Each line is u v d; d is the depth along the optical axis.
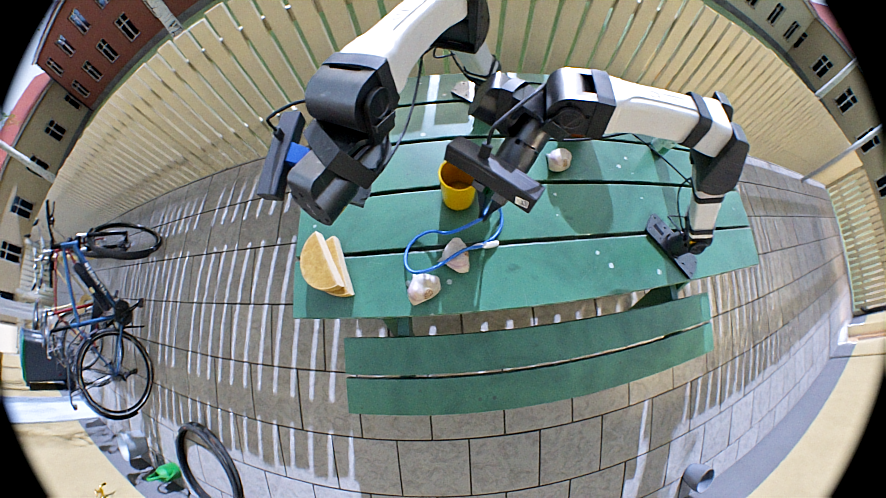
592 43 0.832
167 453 0.962
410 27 0.195
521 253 0.523
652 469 0.855
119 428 0.969
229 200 1.481
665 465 0.846
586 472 0.917
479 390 0.713
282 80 0.959
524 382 0.710
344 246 0.551
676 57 0.753
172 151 1.141
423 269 0.527
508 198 0.282
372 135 0.219
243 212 1.442
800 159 1.005
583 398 1.040
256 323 1.235
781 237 1.116
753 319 0.997
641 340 0.707
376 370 0.746
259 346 1.198
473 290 0.509
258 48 0.745
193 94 0.827
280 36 0.728
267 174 0.264
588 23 0.734
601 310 1.151
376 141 0.228
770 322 0.956
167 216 1.526
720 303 1.073
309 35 0.766
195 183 1.580
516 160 0.329
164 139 1.012
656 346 0.694
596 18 0.699
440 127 0.623
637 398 1.002
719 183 0.214
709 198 0.267
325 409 1.098
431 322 1.195
